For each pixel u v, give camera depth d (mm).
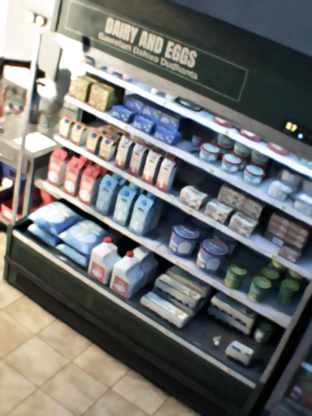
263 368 3200
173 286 3418
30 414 3006
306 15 3035
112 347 3488
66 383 3263
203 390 3174
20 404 3045
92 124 3786
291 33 3119
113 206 3508
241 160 3046
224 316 3425
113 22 2830
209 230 3395
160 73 2792
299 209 2883
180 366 3237
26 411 3016
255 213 3086
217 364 3075
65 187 3586
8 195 4139
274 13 3129
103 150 3370
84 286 3431
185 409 3315
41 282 3605
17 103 4184
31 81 3108
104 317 3433
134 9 2934
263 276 3159
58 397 3159
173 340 3193
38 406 3067
